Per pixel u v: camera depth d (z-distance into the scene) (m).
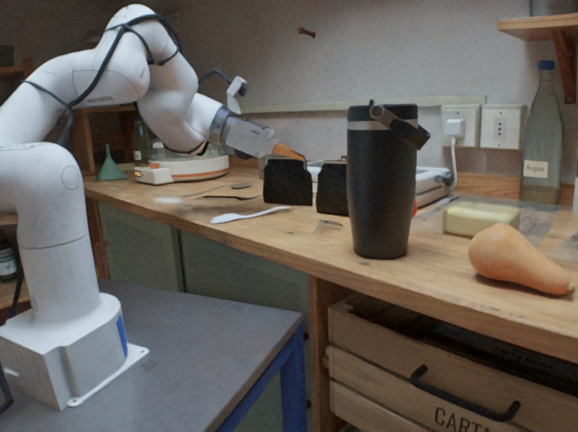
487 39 0.869
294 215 0.814
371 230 0.547
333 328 0.622
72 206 0.440
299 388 0.632
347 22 1.120
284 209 0.866
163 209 0.913
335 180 0.776
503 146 0.857
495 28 0.851
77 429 0.390
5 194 0.417
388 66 1.059
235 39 1.469
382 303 0.717
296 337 0.608
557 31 0.645
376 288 0.509
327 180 0.787
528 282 0.438
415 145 0.506
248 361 0.509
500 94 0.877
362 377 0.599
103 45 0.541
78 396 0.431
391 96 1.070
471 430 0.481
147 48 0.579
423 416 0.532
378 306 0.709
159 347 0.547
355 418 0.627
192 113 0.765
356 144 0.529
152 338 0.569
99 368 0.457
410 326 0.805
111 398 0.443
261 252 0.666
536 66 0.809
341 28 1.138
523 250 0.441
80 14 1.730
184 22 1.677
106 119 1.900
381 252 0.554
